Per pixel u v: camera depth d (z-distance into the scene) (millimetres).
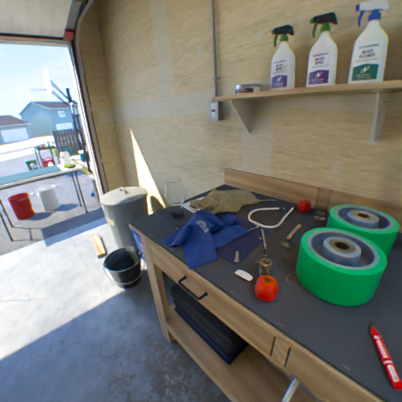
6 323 1361
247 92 890
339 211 682
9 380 1014
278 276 569
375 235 536
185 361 1110
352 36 649
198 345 990
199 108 1329
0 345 1205
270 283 480
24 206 3002
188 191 1711
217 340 892
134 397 951
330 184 875
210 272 610
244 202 1004
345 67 697
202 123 1353
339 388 375
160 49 1423
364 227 589
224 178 1334
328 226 667
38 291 1656
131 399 943
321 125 829
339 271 425
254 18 879
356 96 702
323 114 809
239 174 1231
